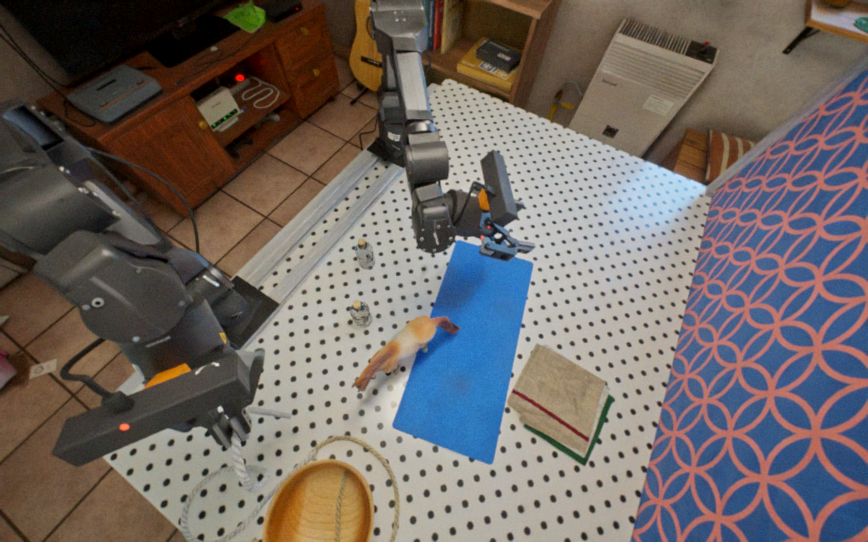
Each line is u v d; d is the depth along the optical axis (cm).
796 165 66.6
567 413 63.2
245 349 67.6
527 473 59.7
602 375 68.6
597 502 58.1
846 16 99.0
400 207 86.8
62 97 123.5
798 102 128.8
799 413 41.1
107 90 118.3
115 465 57.2
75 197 24.3
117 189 162.6
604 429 63.8
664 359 70.9
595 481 59.6
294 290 73.1
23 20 102.7
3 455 115.0
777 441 41.8
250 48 144.9
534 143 101.0
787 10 112.9
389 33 48.6
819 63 118.2
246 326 66.0
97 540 105.6
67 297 22.6
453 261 79.6
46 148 38.4
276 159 186.8
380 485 57.7
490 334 71.4
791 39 117.4
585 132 167.9
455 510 56.5
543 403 63.9
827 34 112.2
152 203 168.4
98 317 22.5
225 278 56.4
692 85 130.4
